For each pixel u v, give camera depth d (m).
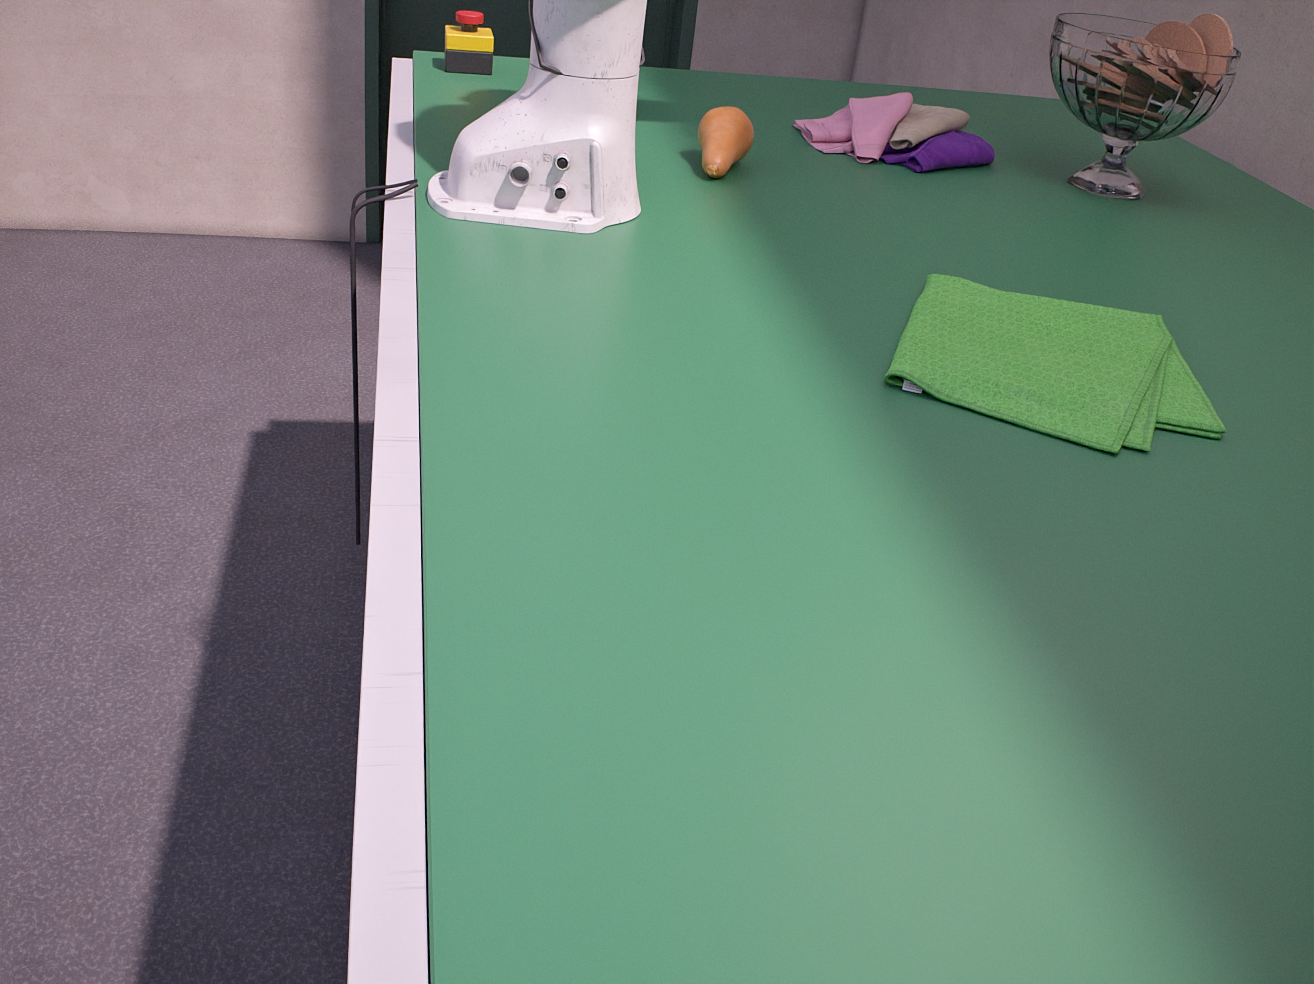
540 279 1.089
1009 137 1.776
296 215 3.668
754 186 1.416
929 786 0.572
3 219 3.542
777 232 1.276
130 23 3.319
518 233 1.189
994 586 0.727
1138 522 0.814
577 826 0.527
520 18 3.612
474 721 0.578
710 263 1.172
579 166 1.201
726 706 0.606
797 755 0.581
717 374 0.951
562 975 0.461
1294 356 1.122
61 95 3.388
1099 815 0.566
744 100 1.805
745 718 0.600
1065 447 0.901
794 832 0.538
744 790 0.557
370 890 0.490
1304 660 0.693
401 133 1.467
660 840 0.525
